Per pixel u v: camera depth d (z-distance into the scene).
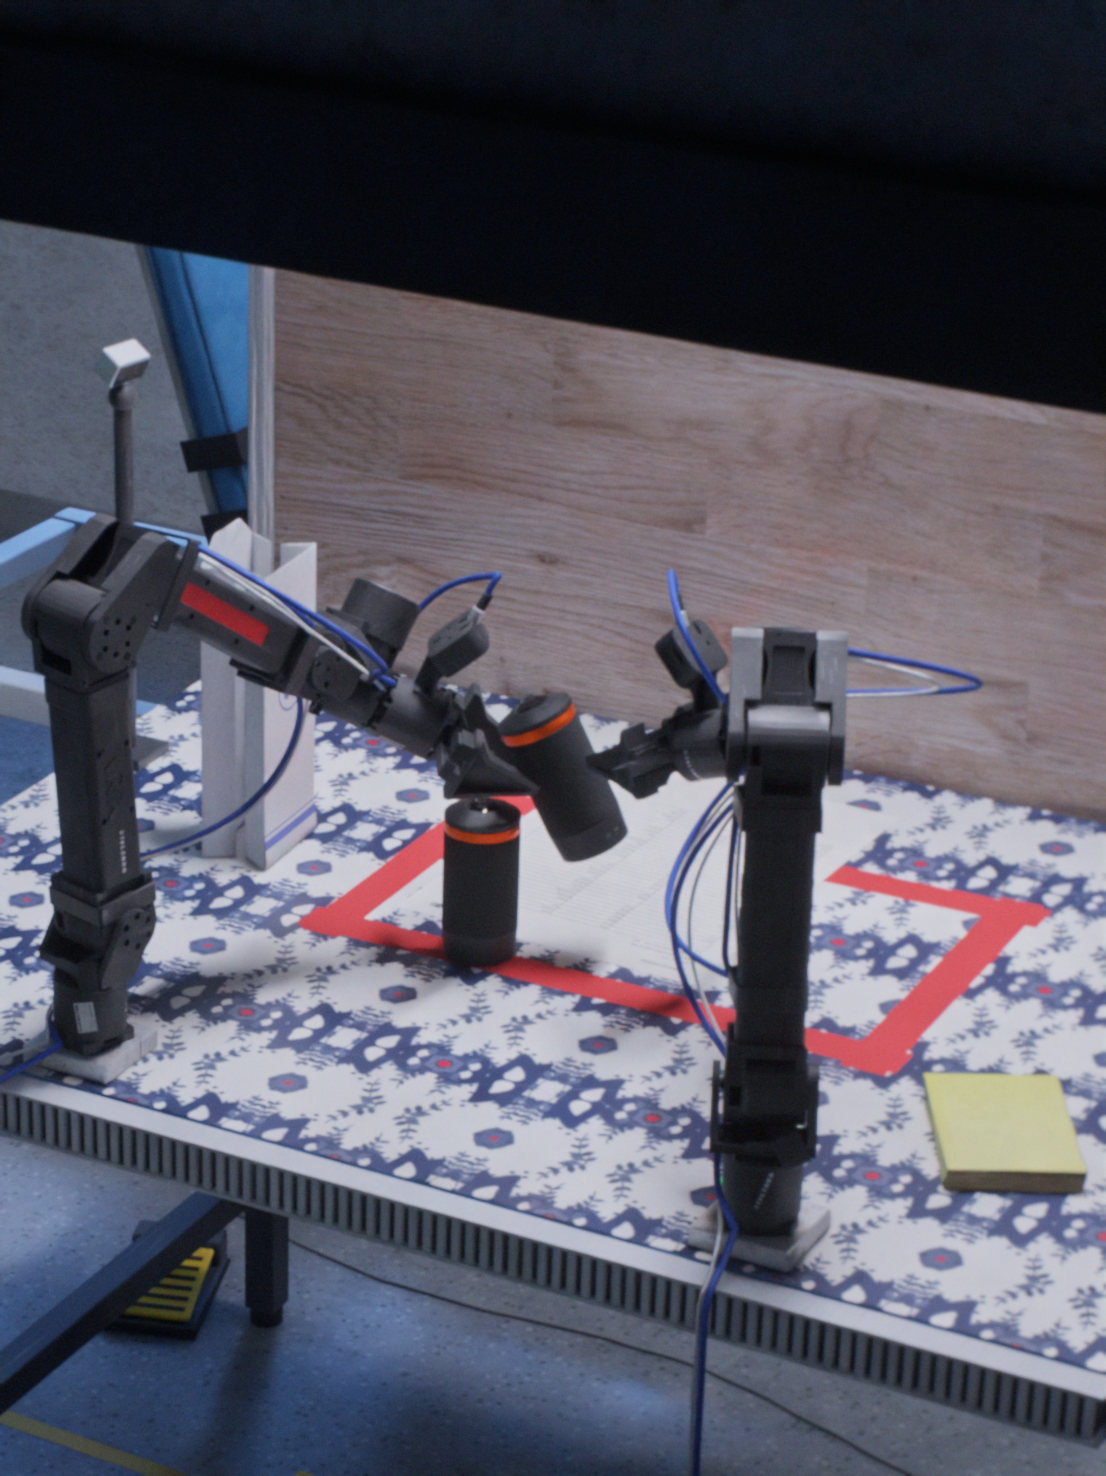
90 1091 3.374
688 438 3.902
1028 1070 3.387
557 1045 3.436
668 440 3.914
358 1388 4.444
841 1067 3.395
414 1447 4.338
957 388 0.997
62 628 3.231
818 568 3.883
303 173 1.078
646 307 1.036
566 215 1.039
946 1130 3.256
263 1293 4.538
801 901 3.038
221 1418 4.393
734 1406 4.405
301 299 4.068
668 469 3.926
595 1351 4.508
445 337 3.998
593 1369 4.475
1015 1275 3.090
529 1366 4.481
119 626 3.228
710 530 3.928
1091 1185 3.213
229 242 1.099
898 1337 3.017
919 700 3.881
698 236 1.020
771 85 1.007
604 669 4.050
